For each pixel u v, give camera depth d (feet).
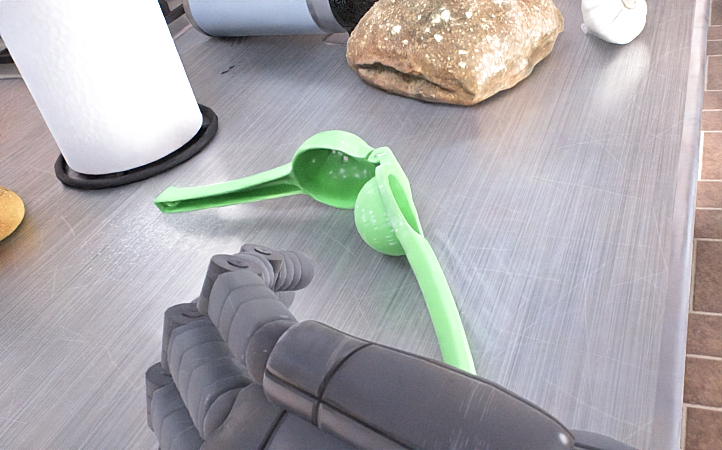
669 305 1.209
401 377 0.460
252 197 1.705
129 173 2.057
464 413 0.440
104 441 1.228
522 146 1.726
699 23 2.068
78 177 2.104
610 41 2.034
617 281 1.281
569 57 2.069
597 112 1.781
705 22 2.076
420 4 1.938
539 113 1.840
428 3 1.930
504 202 1.552
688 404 4.633
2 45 3.407
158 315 1.483
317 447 0.468
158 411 0.639
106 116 1.923
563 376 1.133
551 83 1.962
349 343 0.486
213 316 0.578
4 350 1.496
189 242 1.689
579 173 1.582
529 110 1.865
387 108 2.056
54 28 1.785
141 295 1.554
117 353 1.411
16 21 1.787
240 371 0.561
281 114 2.176
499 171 1.657
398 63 1.988
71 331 1.501
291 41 2.690
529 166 1.648
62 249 1.784
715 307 5.251
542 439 0.430
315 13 2.402
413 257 1.283
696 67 1.860
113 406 1.293
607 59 2.006
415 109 2.012
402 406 0.448
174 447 0.588
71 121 1.935
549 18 1.975
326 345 0.482
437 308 1.191
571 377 1.128
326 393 0.465
